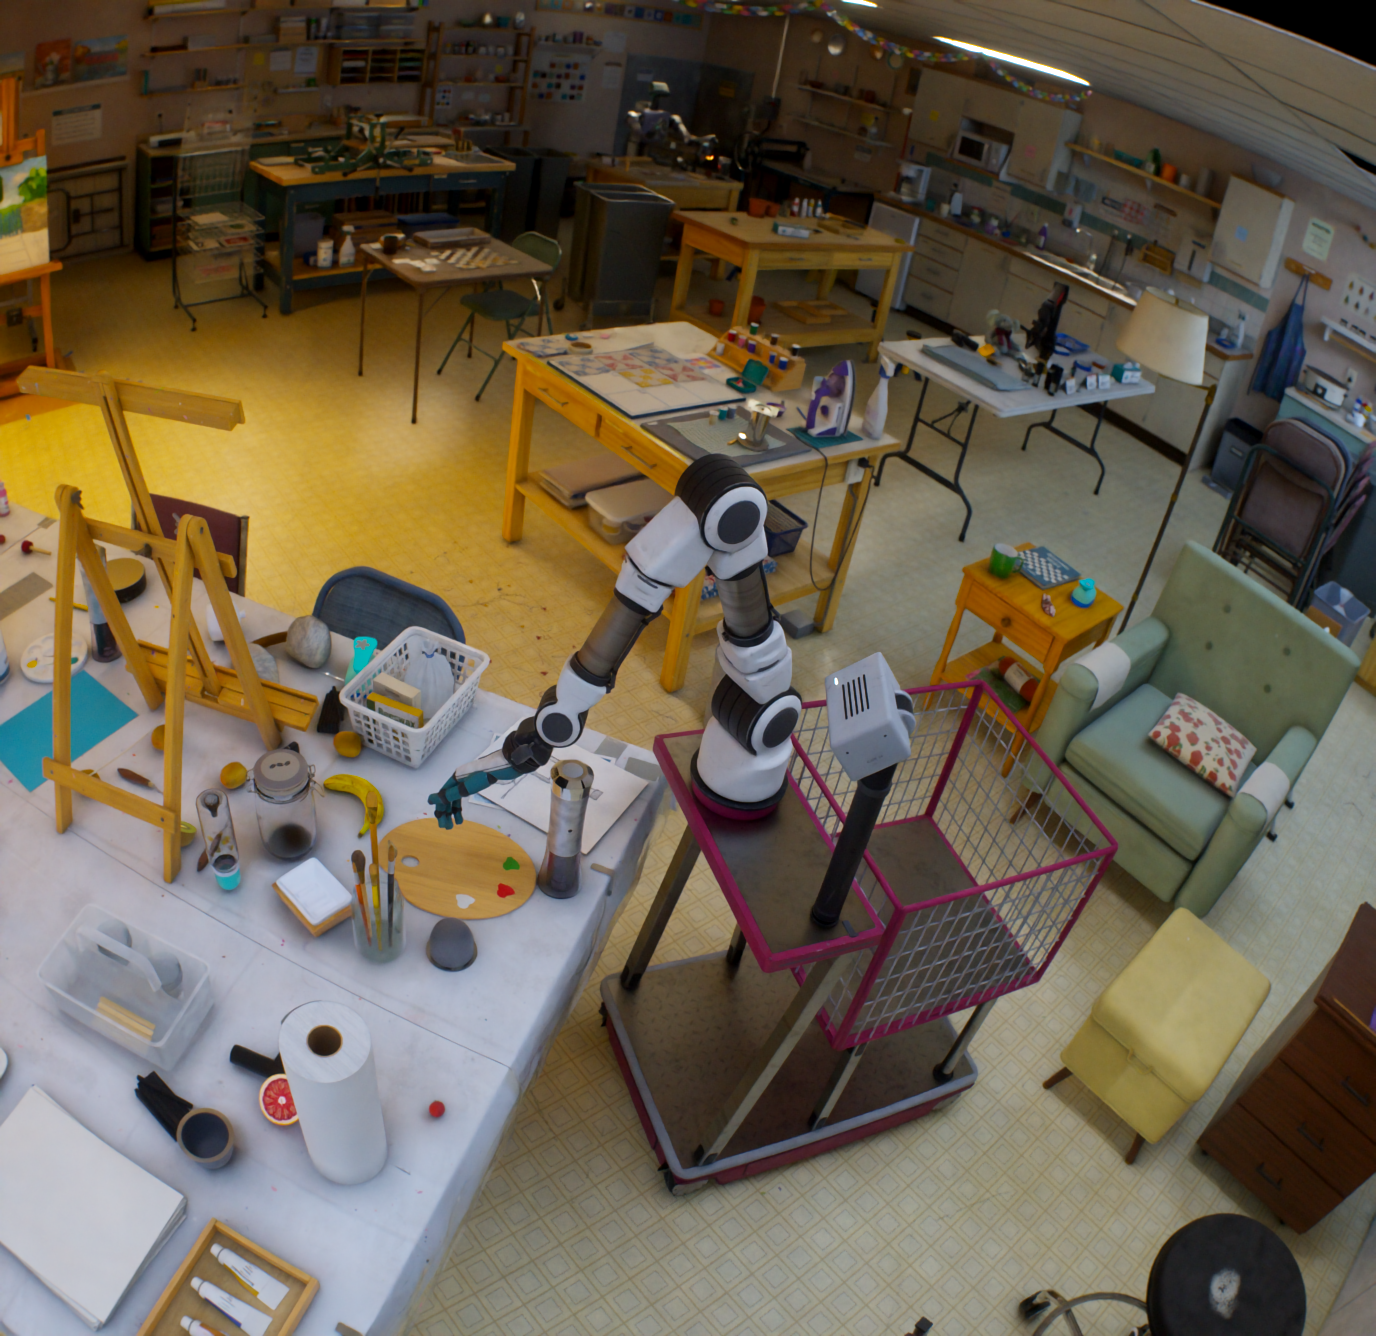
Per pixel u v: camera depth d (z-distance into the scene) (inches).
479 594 144.38
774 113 353.44
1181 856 103.75
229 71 260.11
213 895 60.19
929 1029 88.65
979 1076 91.65
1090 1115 88.58
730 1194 78.55
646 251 235.88
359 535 152.03
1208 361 235.33
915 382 257.54
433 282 171.61
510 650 135.03
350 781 69.58
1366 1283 63.69
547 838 64.59
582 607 145.99
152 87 245.79
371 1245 44.26
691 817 67.04
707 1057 83.21
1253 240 221.07
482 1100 52.89
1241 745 109.57
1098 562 190.05
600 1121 82.65
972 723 139.10
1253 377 245.24
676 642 128.57
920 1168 82.56
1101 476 216.74
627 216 227.69
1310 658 108.36
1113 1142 85.98
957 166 302.34
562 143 359.12
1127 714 116.05
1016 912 110.72
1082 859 66.65
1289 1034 75.18
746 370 140.09
